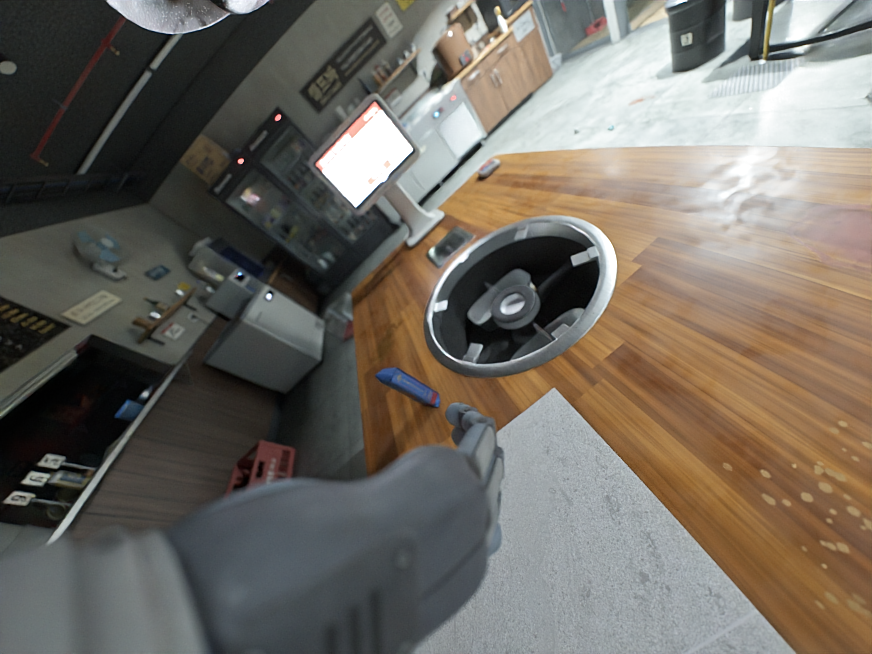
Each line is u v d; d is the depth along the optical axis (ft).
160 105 7.901
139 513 4.065
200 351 7.303
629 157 1.442
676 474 0.625
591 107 6.875
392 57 9.823
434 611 0.200
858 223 0.618
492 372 1.190
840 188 0.689
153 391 5.230
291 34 8.503
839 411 0.486
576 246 1.537
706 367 0.709
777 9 4.259
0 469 7.529
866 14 3.007
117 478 4.142
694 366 0.730
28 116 4.706
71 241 6.191
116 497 3.967
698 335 0.766
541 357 1.075
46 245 5.601
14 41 3.704
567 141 6.601
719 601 0.452
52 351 4.516
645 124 4.961
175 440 5.301
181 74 7.623
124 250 7.405
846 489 0.425
